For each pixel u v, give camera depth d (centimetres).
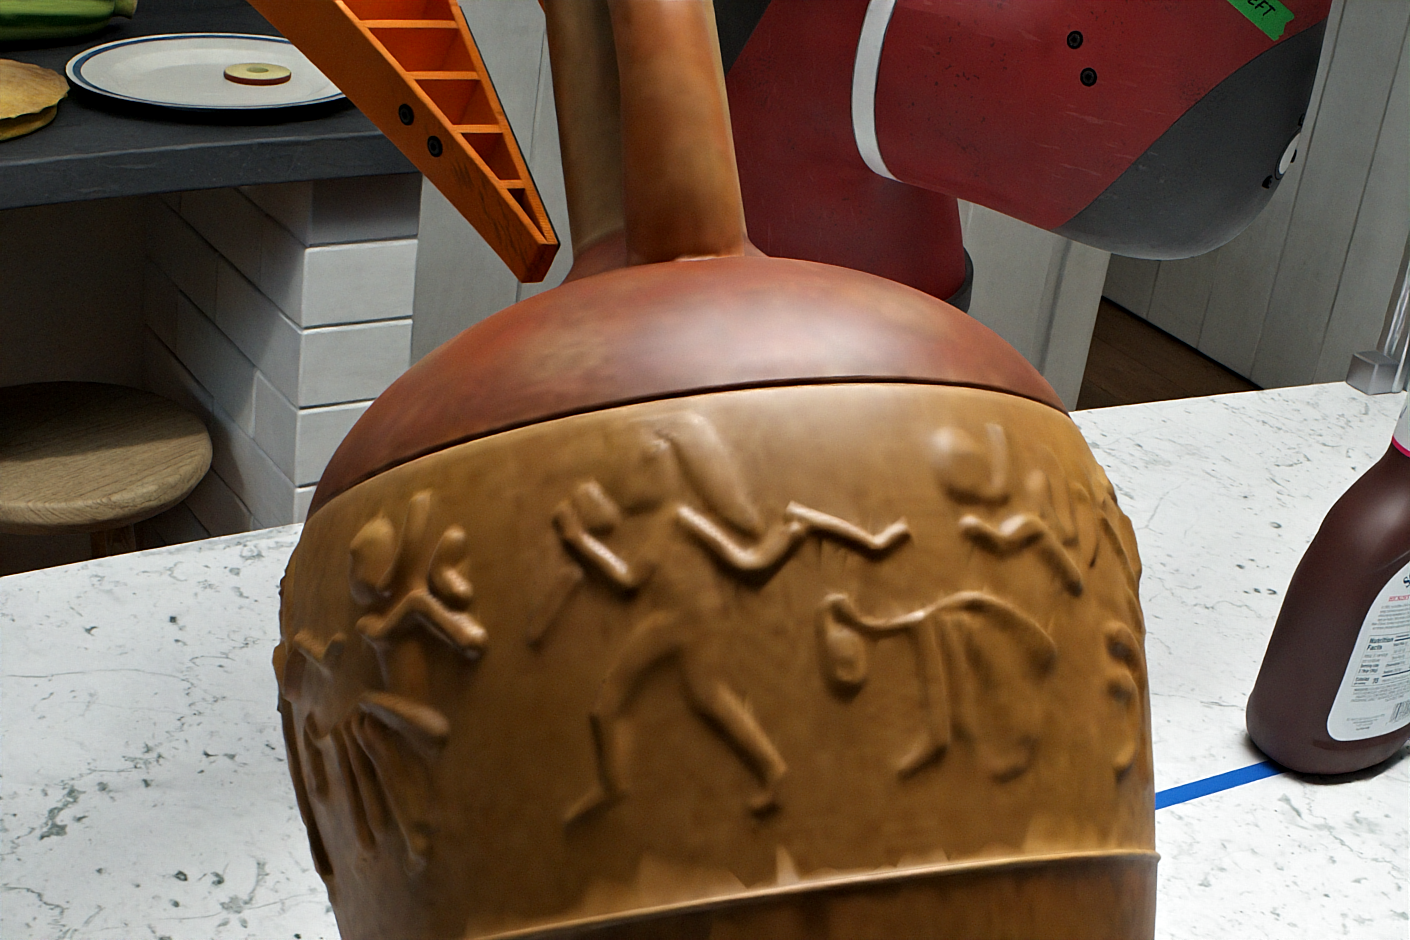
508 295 216.1
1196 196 90.1
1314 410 157.3
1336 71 350.3
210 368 197.4
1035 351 270.7
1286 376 378.7
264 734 96.8
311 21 39.7
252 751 95.5
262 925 85.3
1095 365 380.7
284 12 40.1
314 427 182.7
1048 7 88.1
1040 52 88.4
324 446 184.4
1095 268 268.2
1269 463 146.3
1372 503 102.2
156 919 84.4
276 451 187.1
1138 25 85.3
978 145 91.9
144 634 102.3
